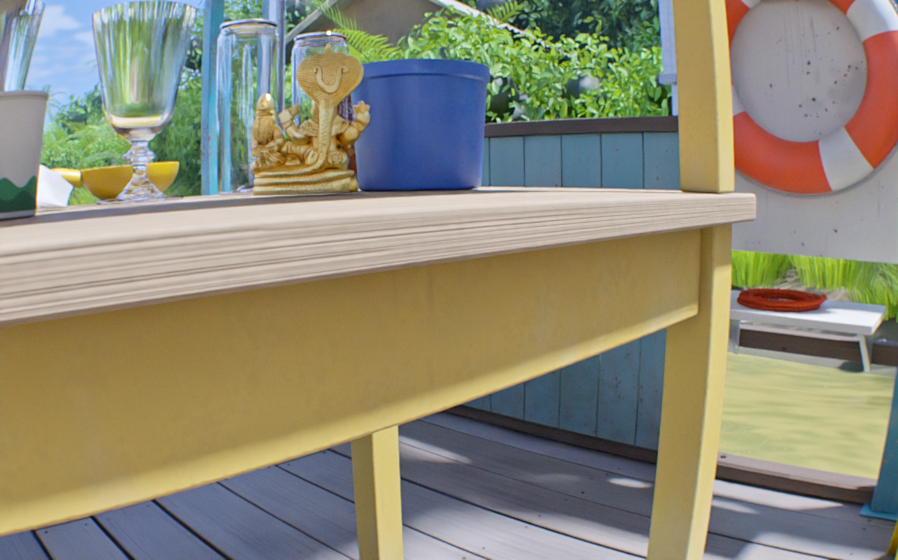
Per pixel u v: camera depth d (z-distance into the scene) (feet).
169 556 4.642
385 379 1.043
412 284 1.067
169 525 5.140
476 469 6.462
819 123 4.805
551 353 1.347
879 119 4.155
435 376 1.120
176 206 1.360
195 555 4.702
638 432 6.303
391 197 1.462
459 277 1.141
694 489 1.914
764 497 5.401
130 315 0.746
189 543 4.877
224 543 4.922
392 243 0.904
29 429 0.655
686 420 1.919
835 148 4.440
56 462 0.680
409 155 1.971
